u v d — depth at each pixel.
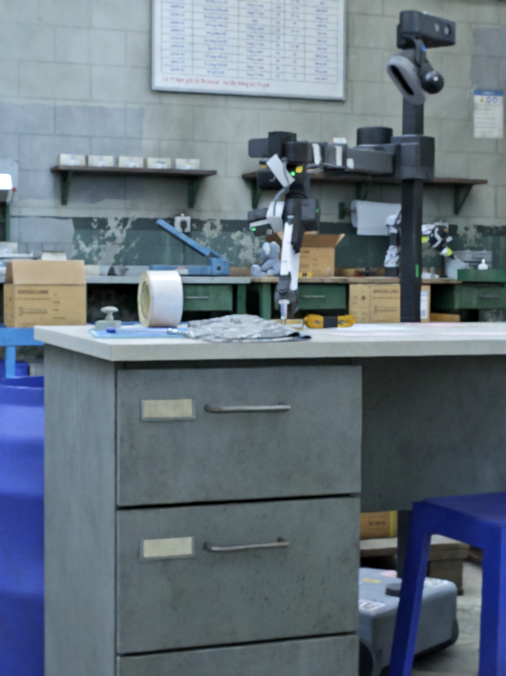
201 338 1.992
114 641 1.961
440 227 7.542
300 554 2.039
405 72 2.734
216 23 7.507
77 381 2.179
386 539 3.479
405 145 2.889
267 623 2.025
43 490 2.569
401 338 2.110
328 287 7.128
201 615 1.987
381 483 2.676
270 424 2.010
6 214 7.128
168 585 1.967
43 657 2.594
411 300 2.922
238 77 7.569
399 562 2.967
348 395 2.053
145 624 1.957
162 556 1.960
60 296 5.313
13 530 2.601
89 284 7.316
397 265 7.691
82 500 2.153
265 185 2.514
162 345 1.924
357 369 2.056
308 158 2.644
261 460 2.008
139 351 1.912
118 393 1.931
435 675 2.776
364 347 2.036
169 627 1.971
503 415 2.767
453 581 3.454
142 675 1.960
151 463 1.948
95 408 2.058
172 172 7.228
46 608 2.453
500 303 7.502
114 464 1.948
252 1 7.575
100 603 2.040
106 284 7.350
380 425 2.669
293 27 7.670
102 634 2.030
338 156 2.732
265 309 7.006
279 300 2.399
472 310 8.161
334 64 7.771
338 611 2.066
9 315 5.329
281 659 2.037
